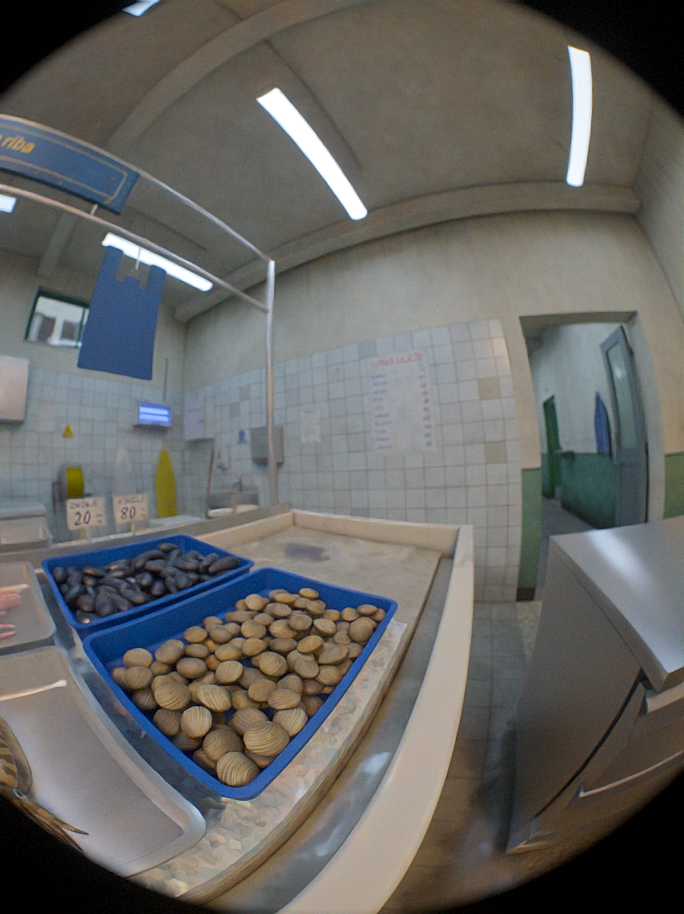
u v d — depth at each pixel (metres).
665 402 1.117
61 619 0.265
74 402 2.121
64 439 2.017
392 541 0.977
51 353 1.858
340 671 0.263
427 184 1.637
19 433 1.582
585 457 3.025
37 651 0.147
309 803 0.122
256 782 0.104
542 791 0.172
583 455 3.097
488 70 0.459
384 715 0.269
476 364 1.848
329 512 2.356
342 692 0.217
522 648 1.109
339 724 0.219
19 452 1.576
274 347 2.699
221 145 1.175
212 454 3.012
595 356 2.376
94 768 0.072
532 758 0.322
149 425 2.839
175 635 0.323
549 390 4.478
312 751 0.175
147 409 2.872
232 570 0.514
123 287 0.639
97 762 0.081
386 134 1.185
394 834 0.058
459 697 0.198
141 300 0.702
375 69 0.647
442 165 1.411
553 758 0.232
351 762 0.191
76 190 0.398
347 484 2.289
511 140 0.991
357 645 0.309
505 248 1.700
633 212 0.957
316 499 2.417
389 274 2.167
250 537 0.936
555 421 4.893
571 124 0.516
